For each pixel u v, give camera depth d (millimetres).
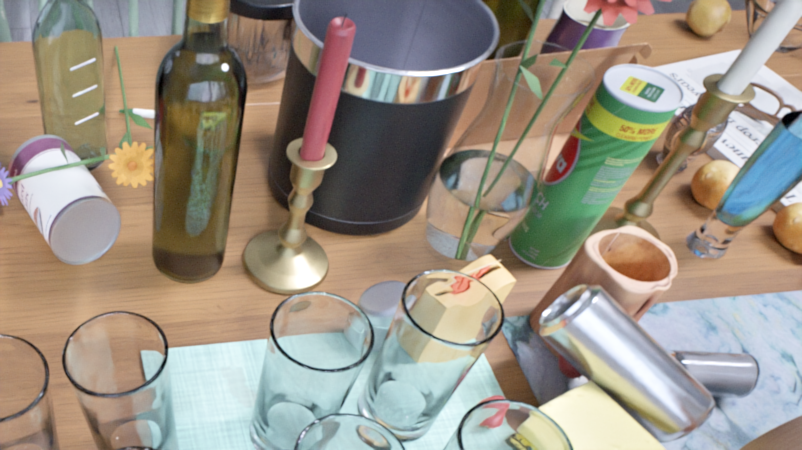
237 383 622
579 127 617
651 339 563
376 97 600
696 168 814
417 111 609
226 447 587
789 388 644
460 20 666
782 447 486
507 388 635
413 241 733
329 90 539
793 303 701
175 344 649
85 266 698
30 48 900
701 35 963
